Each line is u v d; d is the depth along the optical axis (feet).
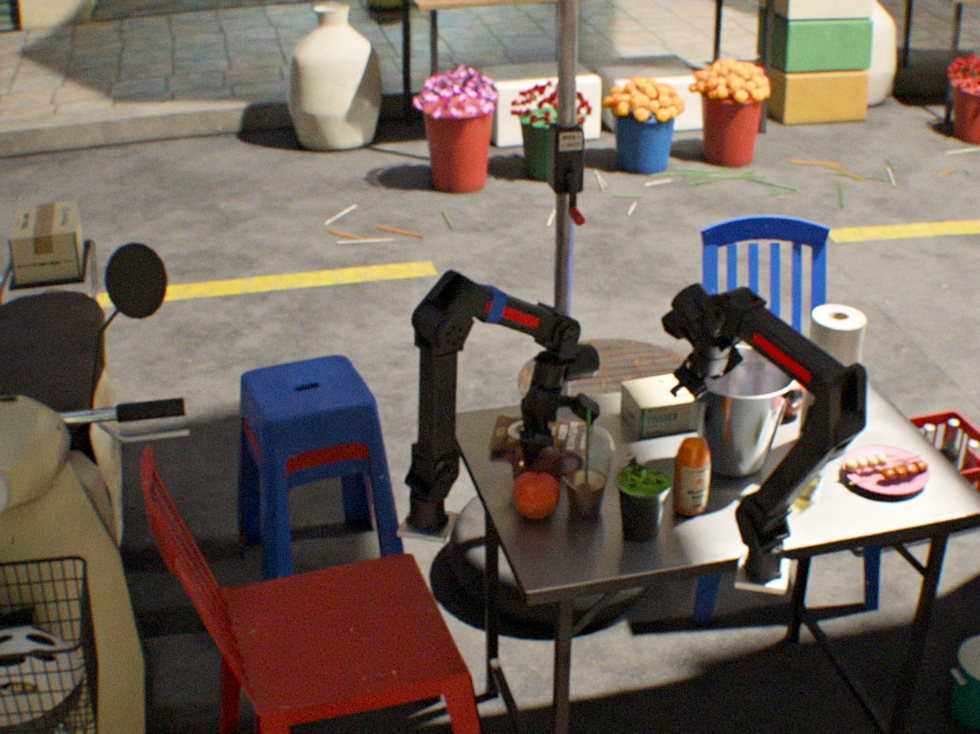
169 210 18.674
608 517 8.019
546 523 7.966
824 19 21.512
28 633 6.793
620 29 25.752
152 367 14.643
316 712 8.033
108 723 7.844
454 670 8.266
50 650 6.364
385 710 9.969
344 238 17.730
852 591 11.198
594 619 10.770
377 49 24.402
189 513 12.208
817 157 20.667
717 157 20.125
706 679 10.265
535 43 24.743
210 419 13.676
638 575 7.555
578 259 17.140
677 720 9.865
